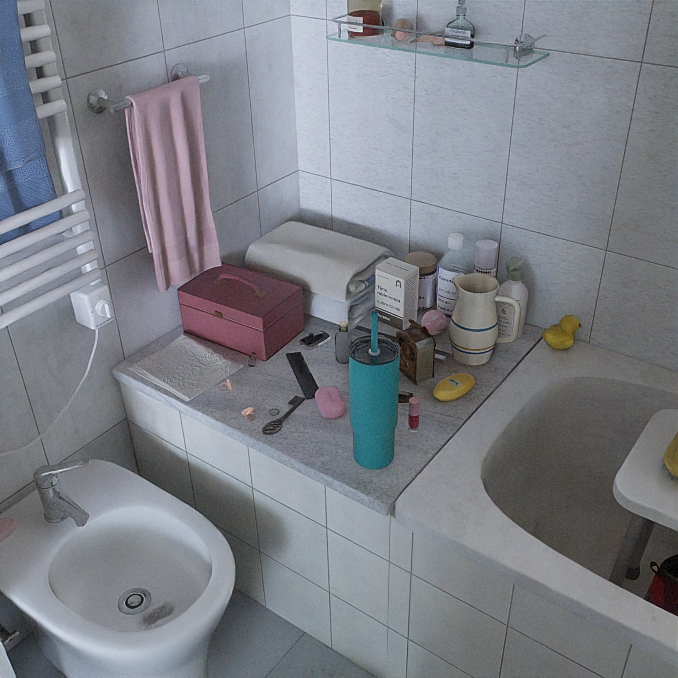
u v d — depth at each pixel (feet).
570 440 5.917
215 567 4.939
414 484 4.780
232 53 5.900
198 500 6.089
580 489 6.079
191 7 5.443
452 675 5.114
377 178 6.529
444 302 6.281
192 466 5.896
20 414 5.341
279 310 5.853
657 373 5.679
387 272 6.036
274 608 6.166
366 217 6.796
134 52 5.172
